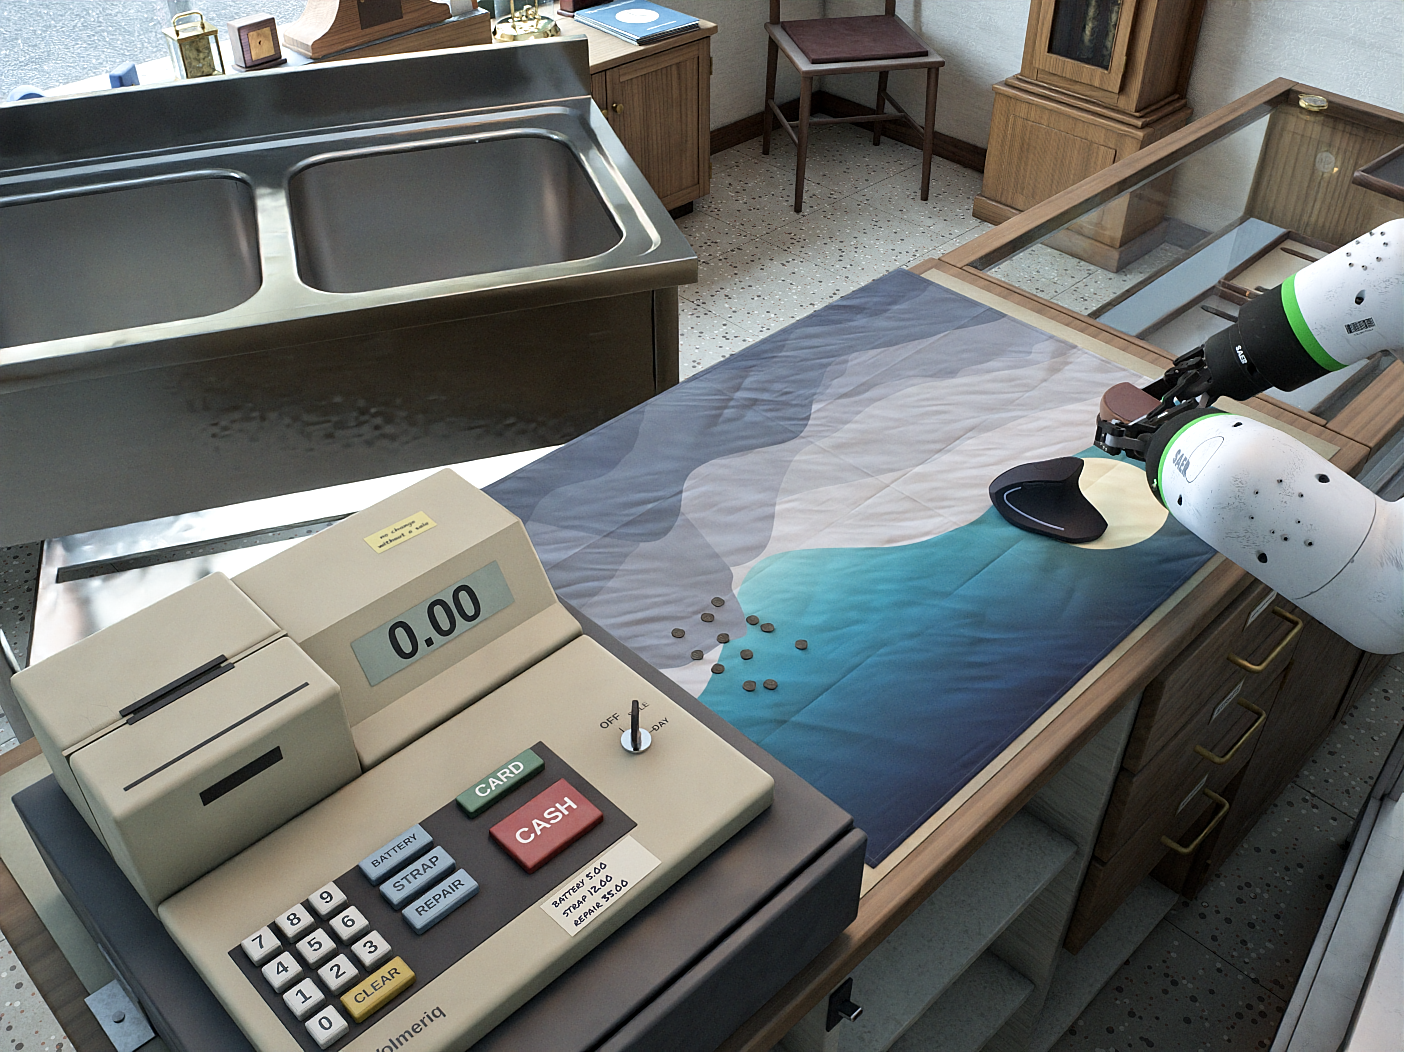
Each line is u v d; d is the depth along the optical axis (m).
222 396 1.847
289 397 1.881
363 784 0.859
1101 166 3.496
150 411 1.825
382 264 2.386
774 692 1.115
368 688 0.891
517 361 1.964
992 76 3.944
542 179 2.374
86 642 0.846
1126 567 1.243
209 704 0.804
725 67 4.097
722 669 1.134
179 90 2.187
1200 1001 1.884
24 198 2.124
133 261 2.240
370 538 0.948
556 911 0.784
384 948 0.754
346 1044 0.715
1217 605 1.220
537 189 2.388
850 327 1.589
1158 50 3.331
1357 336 1.187
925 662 1.143
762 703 1.105
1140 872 1.517
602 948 0.795
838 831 0.865
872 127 4.369
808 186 4.043
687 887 0.830
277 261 1.932
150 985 0.771
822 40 3.761
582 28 3.489
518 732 0.896
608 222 2.084
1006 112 3.643
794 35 3.795
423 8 3.158
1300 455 0.956
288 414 1.897
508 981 0.747
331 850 0.818
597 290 1.904
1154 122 3.420
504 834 0.819
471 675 0.927
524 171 2.367
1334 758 2.245
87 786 0.757
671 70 3.494
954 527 1.289
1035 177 3.667
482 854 0.815
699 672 1.133
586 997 0.769
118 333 1.771
